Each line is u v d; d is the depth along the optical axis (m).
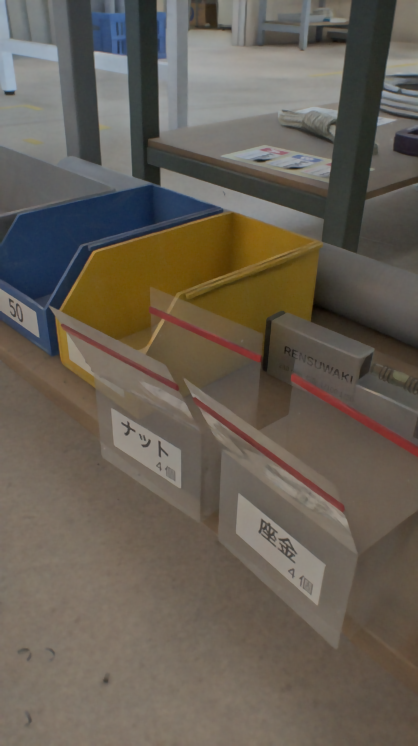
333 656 0.498
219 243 0.587
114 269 0.511
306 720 0.454
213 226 0.571
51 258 0.605
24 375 0.524
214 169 1.010
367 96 0.770
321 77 3.491
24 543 0.590
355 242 0.892
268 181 0.940
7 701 0.461
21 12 4.470
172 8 1.864
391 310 0.533
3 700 0.462
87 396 0.478
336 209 0.859
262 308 0.503
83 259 0.507
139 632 0.512
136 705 0.461
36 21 4.374
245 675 0.483
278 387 0.495
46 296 0.616
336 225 0.869
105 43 3.857
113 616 0.525
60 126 2.210
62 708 0.458
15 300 0.536
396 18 5.713
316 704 0.464
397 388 0.447
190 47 4.824
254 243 0.576
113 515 0.623
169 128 2.065
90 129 1.041
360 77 0.762
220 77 3.396
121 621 0.521
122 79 3.249
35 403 0.782
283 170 0.947
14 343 0.544
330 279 0.572
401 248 1.266
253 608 0.534
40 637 0.507
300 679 0.481
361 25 0.737
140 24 1.010
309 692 0.472
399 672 0.304
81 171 0.825
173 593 0.546
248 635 0.512
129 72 1.068
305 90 3.062
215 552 0.586
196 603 0.537
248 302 0.487
